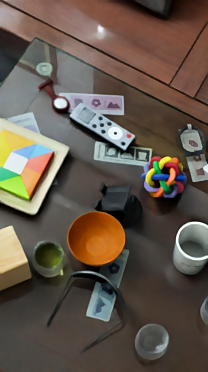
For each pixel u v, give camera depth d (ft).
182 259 4.682
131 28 6.266
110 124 5.159
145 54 6.192
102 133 5.126
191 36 6.345
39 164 4.916
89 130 5.159
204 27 6.448
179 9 6.430
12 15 6.104
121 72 6.083
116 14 6.293
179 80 6.154
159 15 6.350
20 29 6.067
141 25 6.296
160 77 6.133
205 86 6.178
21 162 4.903
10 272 4.459
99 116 5.168
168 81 6.132
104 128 5.145
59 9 6.210
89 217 4.808
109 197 4.875
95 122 5.150
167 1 6.227
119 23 6.264
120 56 6.141
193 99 6.111
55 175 4.965
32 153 4.933
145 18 6.331
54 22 6.152
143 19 6.323
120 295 4.586
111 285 4.675
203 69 6.238
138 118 5.344
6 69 7.365
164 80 6.129
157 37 6.279
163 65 6.183
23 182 4.865
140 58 6.169
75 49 6.088
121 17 6.291
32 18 6.129
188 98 6.103
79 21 6.200
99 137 5.166
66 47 6.080
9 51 6.372
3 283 4.557
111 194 4.880
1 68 7.359
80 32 6.160
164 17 6.342
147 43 6.238
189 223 4.688
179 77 6.165
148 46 6.228
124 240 4.741
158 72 6.148
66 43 6.094
